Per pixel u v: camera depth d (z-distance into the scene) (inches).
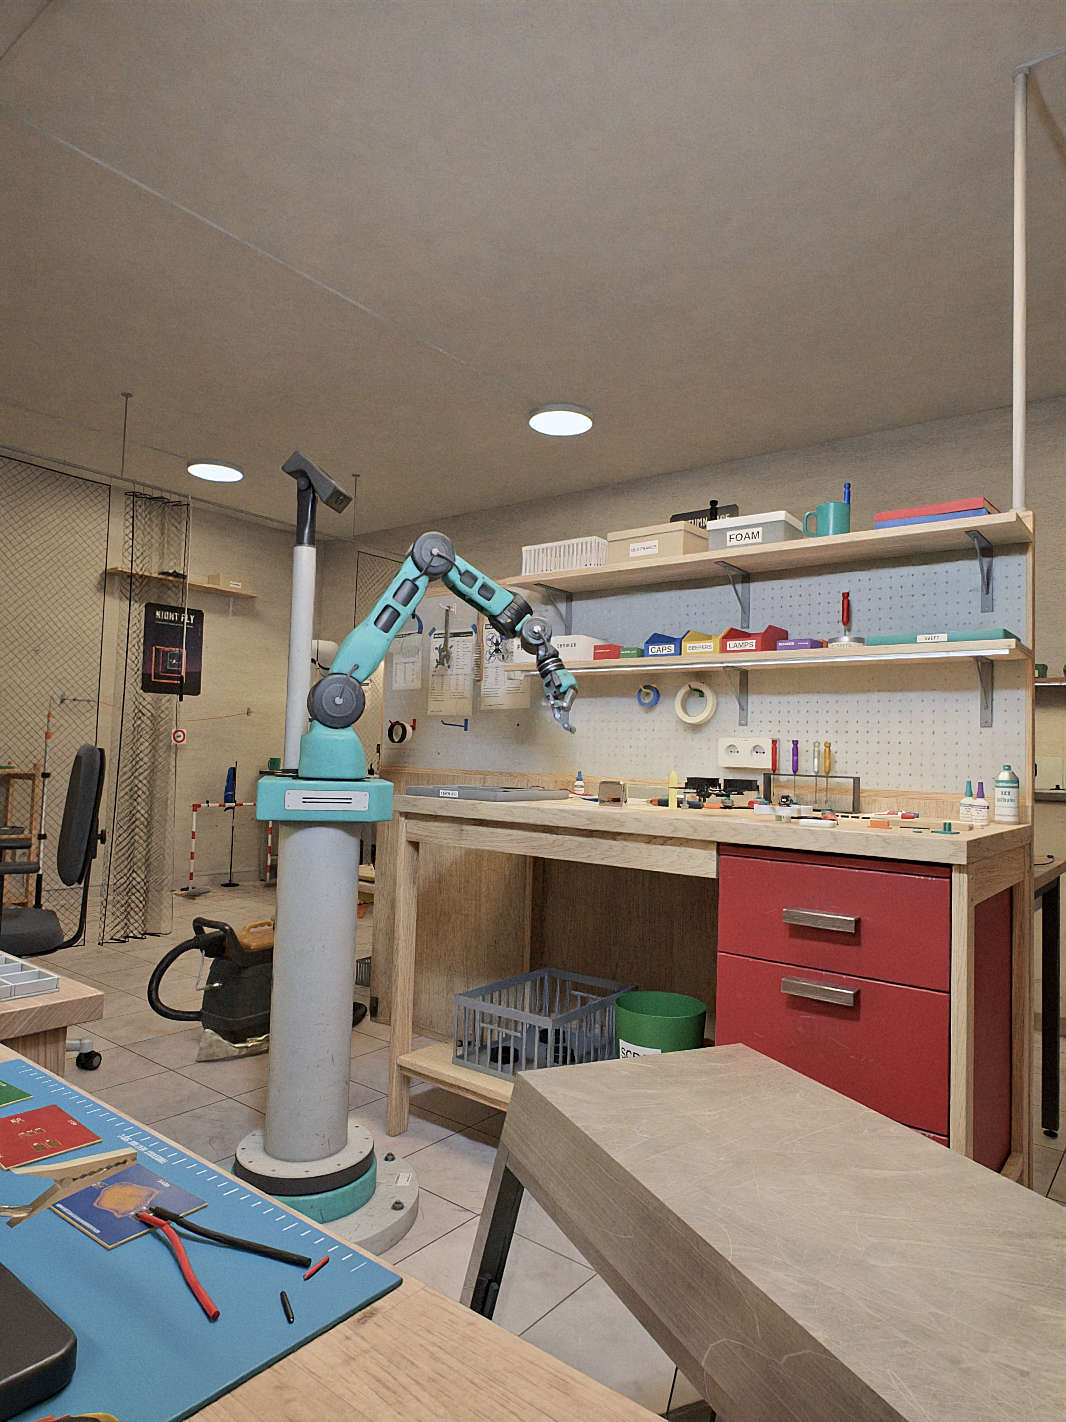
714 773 92.74
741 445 175.80
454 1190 76.14
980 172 93.19
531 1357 13.26
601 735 101.95
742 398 153.08
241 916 195.30
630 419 164.22
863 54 78.25
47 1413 11.69
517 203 101.01
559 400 156.53
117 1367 12.60
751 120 86.74
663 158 92.64
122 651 218.92
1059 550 146.40
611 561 94.15
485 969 110.63
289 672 79.29
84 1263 15.08
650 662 89.28
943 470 158.56
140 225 107.73
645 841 70.65
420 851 119.06
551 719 106.62
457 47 78.96
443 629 119.00
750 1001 64.42
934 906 57.05
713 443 175.21
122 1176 17.99
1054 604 146.37
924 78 80.74
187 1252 15.50
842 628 85.25
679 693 93.94
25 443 188.65
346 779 72.04
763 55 78.72
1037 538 148.53
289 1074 69.18
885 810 81.66
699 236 106.21
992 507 73.80
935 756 79.29
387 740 124.56
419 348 138.14
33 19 77.31
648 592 99.18
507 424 168.72
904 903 58.20
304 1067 69.14
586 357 139.35
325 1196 66.94
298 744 78.81
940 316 123.13
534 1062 79.39
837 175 94.41
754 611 91.05
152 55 81.03
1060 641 145.50
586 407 159.27
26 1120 20.48
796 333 129.34
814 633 86.95
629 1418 12.10
